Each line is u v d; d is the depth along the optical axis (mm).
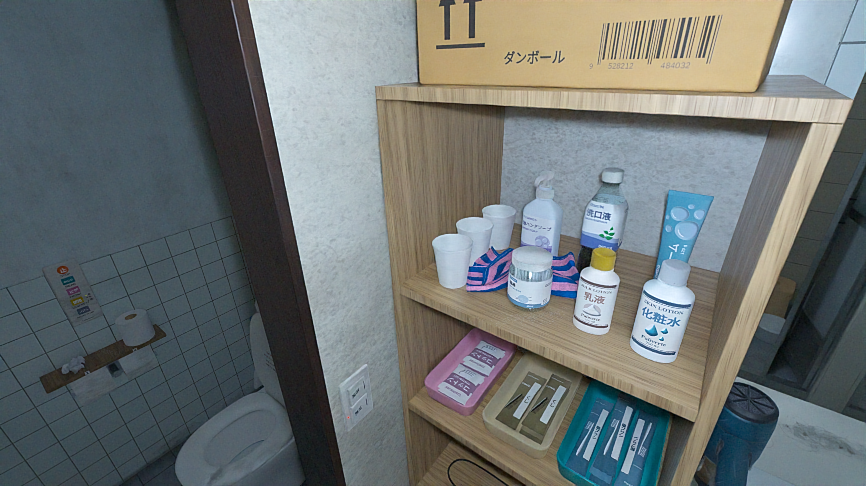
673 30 352
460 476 969
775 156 438
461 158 754
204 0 424
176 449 1946
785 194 319
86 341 1549
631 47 377
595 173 777
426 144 655
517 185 896
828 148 294
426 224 712
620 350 525
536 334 560
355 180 602
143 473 1835
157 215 1649
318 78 506
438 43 519
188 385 1935
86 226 1467
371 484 861
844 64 526
